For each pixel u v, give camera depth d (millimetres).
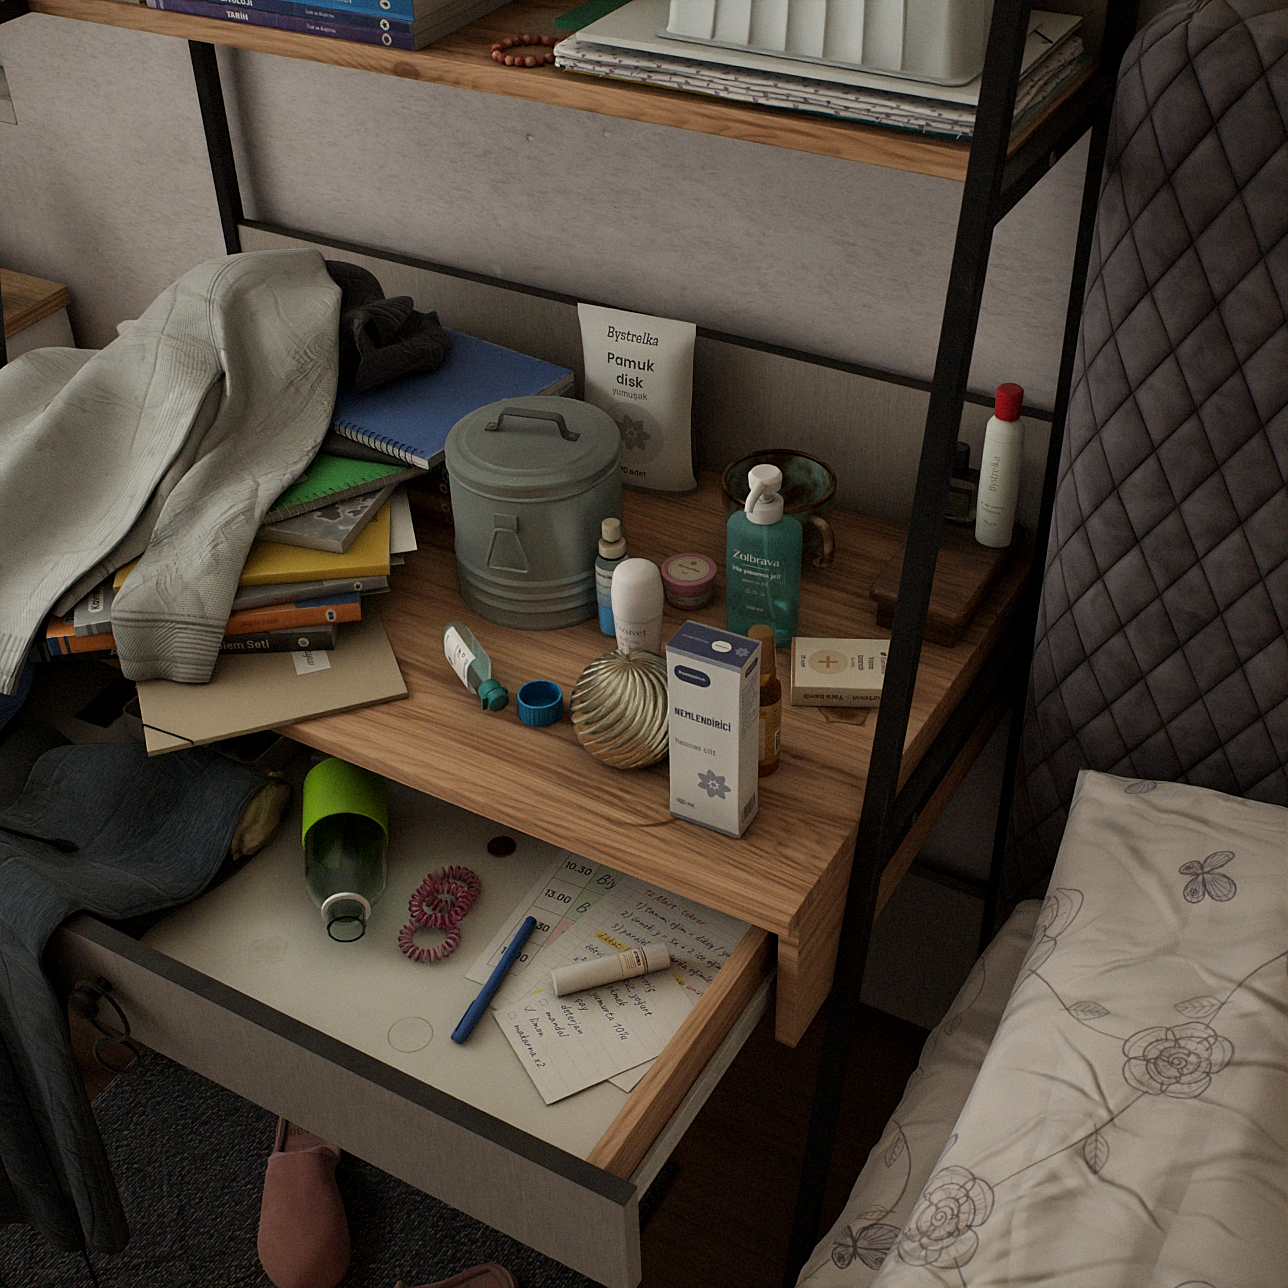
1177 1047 1177
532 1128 1295
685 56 1260
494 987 1396
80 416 1605
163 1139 2009
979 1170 1173
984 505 1532
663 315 1717
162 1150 1996
